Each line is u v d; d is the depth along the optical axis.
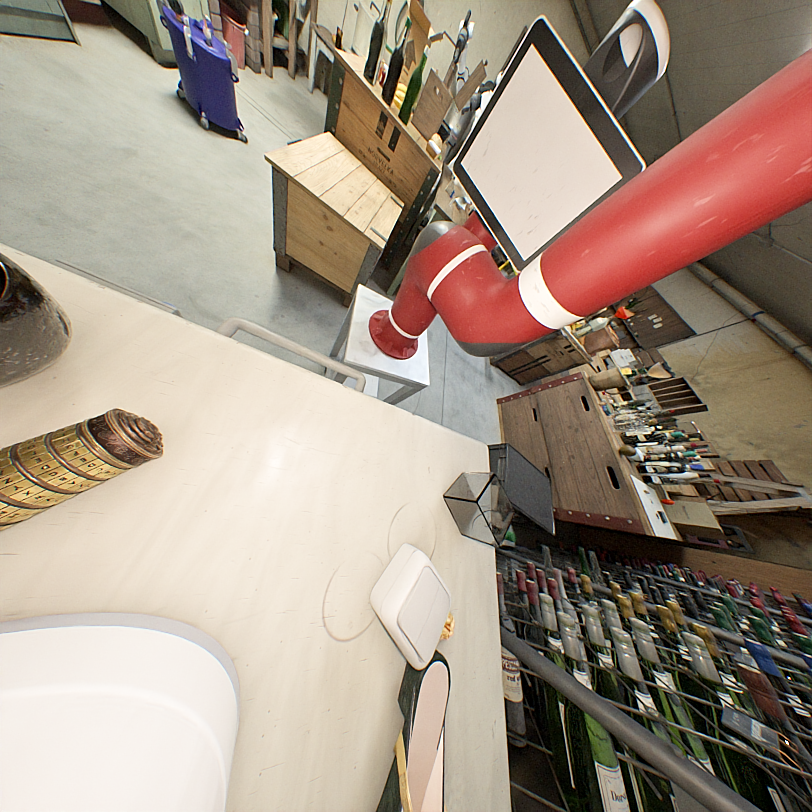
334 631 0.198
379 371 0.584
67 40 1.019
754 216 0.120
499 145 0.292
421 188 1.373
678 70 1.541
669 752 0.212
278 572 0.191
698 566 1.550
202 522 0.175
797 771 0.240
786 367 1.965
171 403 0.191
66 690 0.094
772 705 0.297
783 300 1.900
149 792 0.082
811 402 1.798
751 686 0.314
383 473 0.291
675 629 0.513
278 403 0.246
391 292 1.783
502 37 2.175
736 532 1.619
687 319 2.703
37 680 0.093
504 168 0.298
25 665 0.097
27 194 0.737
